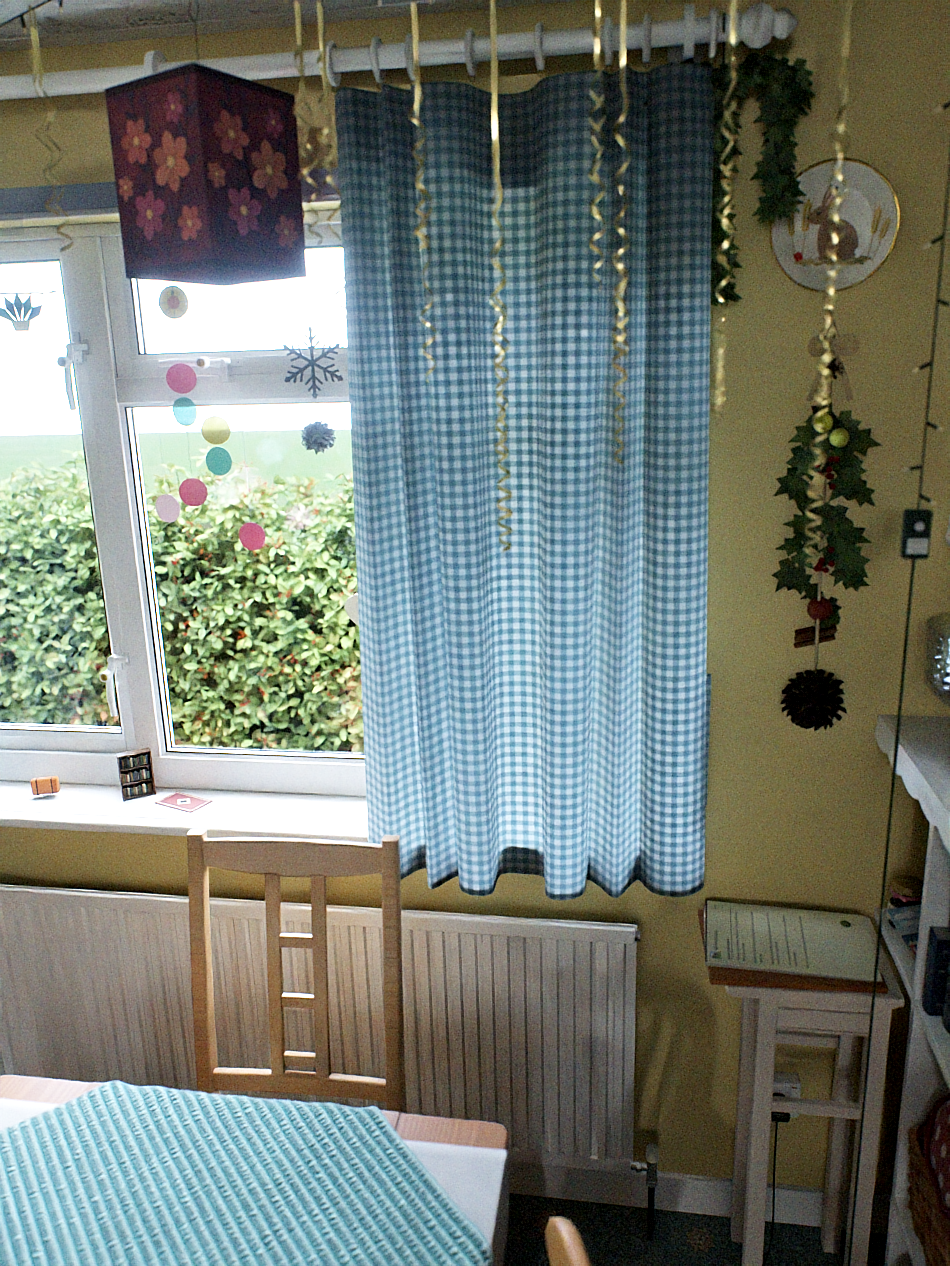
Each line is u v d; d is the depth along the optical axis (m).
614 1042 1.923
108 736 2.238
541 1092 1.981
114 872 2.127
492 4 1.209
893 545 1.684
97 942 2.061
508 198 1.592
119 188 1.455
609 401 1.601
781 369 1.638
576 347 1.545
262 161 1.441
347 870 1.687
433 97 1.482
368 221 1.562
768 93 1.447
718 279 1.554
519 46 1.479
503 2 1.543
